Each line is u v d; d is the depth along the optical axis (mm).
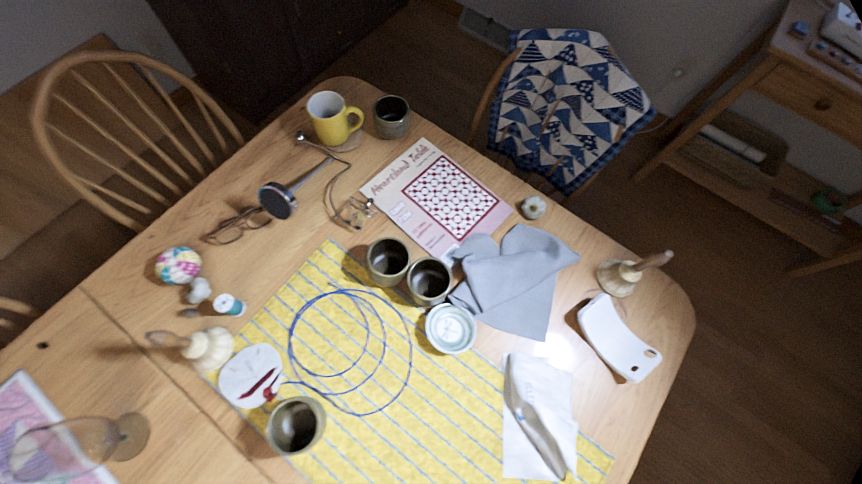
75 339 633
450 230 740
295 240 723
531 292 700
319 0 1568
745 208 1464
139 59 737
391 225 744
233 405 600
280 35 1523
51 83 653
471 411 612
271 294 679
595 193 1685
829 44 1033
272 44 1517
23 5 1133
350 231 735
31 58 1234
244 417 594
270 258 706
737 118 1490
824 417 1343
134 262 691
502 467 581
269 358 622
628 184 1713
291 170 785
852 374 1409
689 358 1409
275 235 725
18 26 1155
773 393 1370
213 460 572
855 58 1019
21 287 1406
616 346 656
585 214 1639
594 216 1637
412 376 630
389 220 749
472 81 1925
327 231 733
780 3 1237
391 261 700
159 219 728
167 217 731
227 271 692
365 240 729
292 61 1664
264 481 564
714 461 1272
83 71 1350
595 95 798
